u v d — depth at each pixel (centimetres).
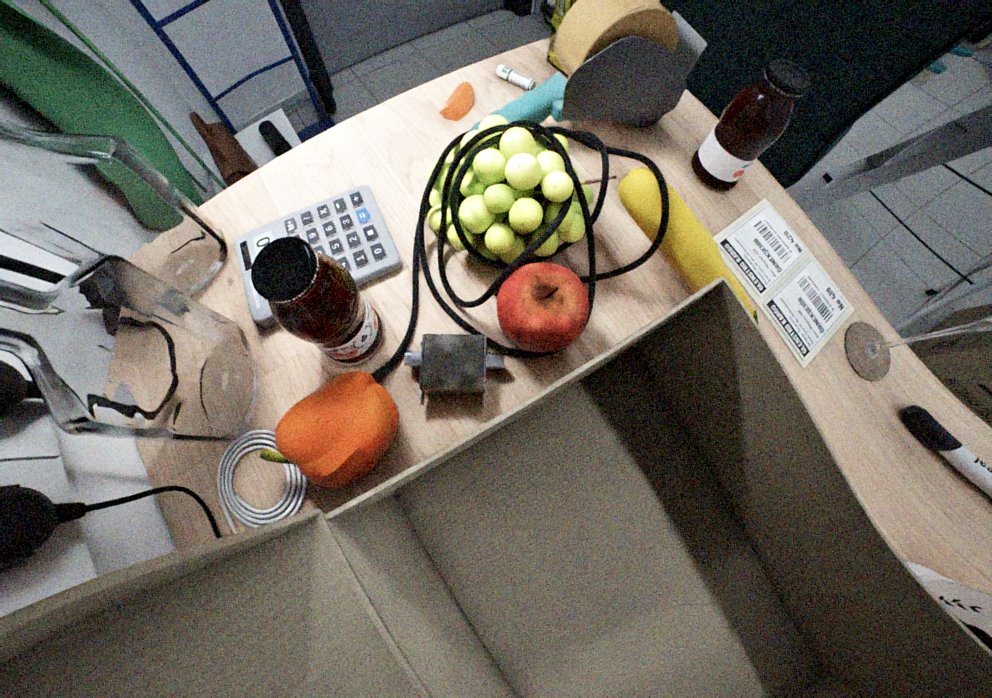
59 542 16.8
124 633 6.8
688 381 26.5
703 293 18.6
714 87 72.3
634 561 27.8
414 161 37.7
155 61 102.1
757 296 33.2
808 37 50.9
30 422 18.5
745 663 25.0
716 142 32.1
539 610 27.1
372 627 14.7
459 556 28.3
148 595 7.7
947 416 29.9
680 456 29.7
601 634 26.4
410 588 20.6
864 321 32.6
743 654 25.2
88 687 5.9
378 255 33.4
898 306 124.4
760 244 34.3
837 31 48.2
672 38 27.1
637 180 26.6
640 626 26.4
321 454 24.2
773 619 25.8
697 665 25.3
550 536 28.6
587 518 28.8
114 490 26.2
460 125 38.9
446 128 38.8
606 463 29.8
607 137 38.2
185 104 116.0
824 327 32.0
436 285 34.2
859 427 29.9
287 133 104.3
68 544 17.1
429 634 18.7
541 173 26.2
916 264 129.2
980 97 151.7
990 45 159.7
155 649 7.1
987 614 21.4
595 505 29.0
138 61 87.1
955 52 153.7
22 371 19.6
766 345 17.9
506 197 27.1
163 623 7.6
